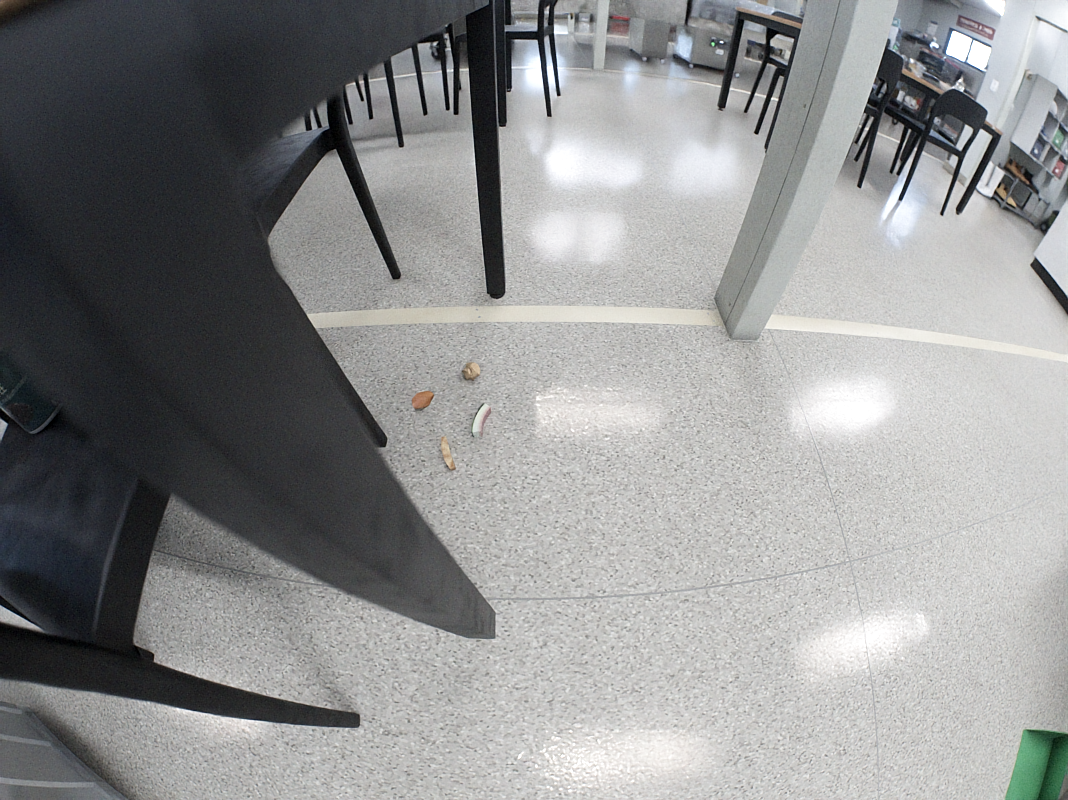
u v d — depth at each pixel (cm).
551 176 141.9
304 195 139.6
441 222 122.3
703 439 79.0
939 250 140.3
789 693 50.4
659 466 75.7
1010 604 50.4
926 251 136.8
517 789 43.7
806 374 89.5
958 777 30.9
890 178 191.7
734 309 91.7
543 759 46.7
